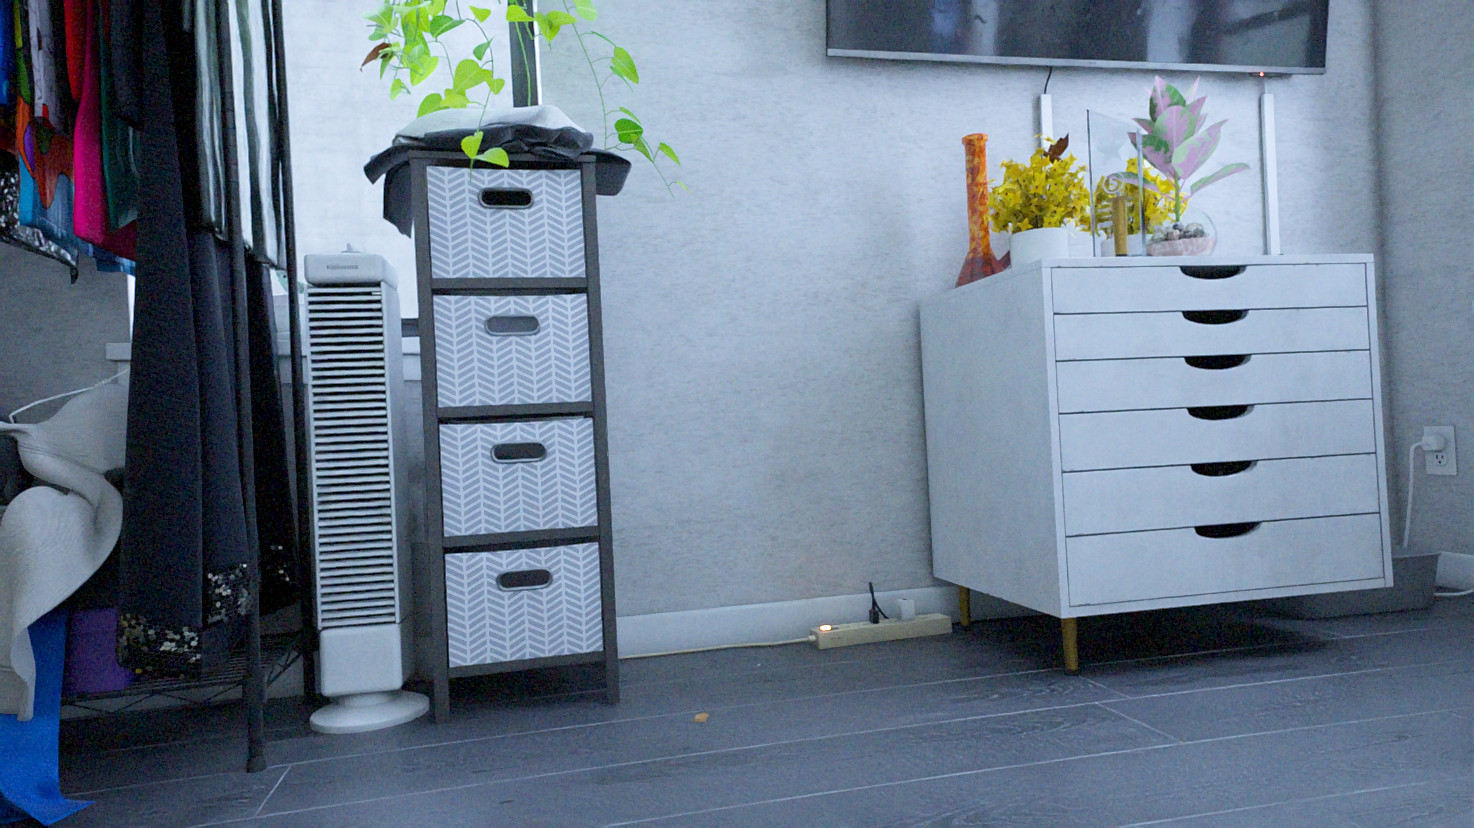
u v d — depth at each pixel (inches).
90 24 50.15
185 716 63.82
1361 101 91.22
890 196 79.58
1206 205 86.95
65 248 52.30
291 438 68.03
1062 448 60.60
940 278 80.49
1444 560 86.74
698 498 75.00
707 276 75.62
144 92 49.45
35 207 48.79
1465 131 83.65
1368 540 65.98
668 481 74.45
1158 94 68.61
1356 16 91.27
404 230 64.57
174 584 47.65
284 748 55.56
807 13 78.19
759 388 76.43
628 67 68.89
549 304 60.72
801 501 77.04
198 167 49.53
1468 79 83.30
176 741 58.34
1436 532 87.62
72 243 52.78
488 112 61.47
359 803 46.26
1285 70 86.38
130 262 61.56
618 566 73.35
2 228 54.90
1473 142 83.03
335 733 57.82
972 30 78.85
